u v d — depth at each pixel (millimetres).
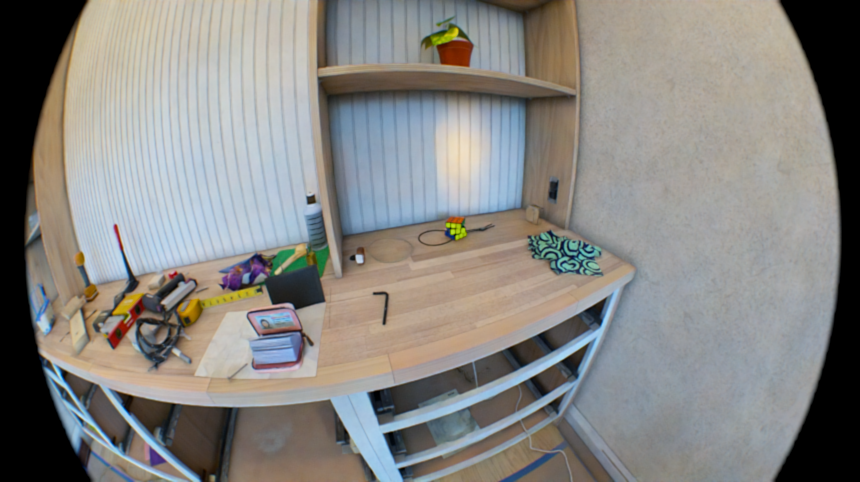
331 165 741
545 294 548
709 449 220
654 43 374
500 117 956
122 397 209
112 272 478
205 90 531
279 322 412
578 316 745
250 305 515
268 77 619
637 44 429
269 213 778
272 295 471
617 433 628
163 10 279
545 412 935
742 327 237
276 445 753
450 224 820
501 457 881
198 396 266
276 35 570
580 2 548
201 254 708
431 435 897
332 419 939
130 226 508
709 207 350
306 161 770
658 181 500
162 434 310
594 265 642
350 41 673
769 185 156
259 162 707
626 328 651
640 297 597
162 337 343
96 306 298
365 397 420
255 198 742
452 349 423
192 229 665
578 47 633
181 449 385
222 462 561
